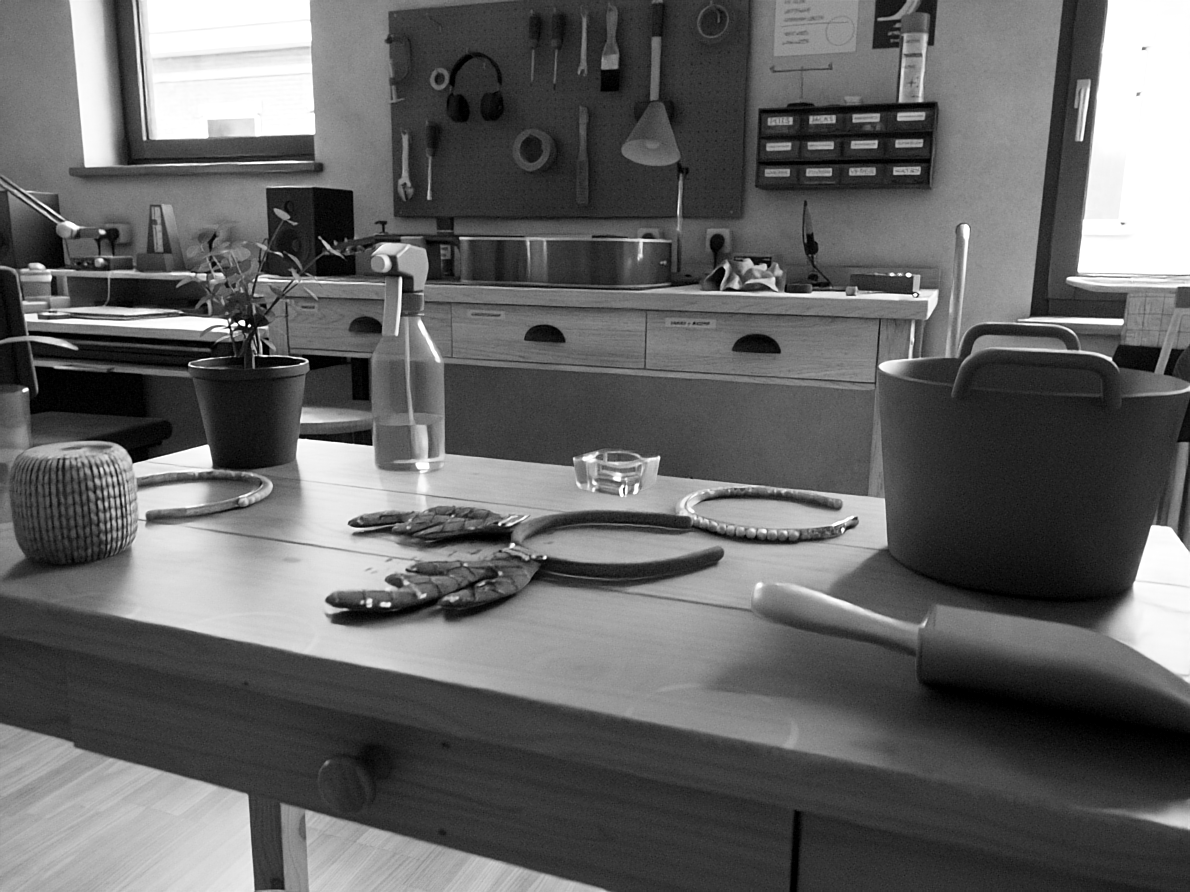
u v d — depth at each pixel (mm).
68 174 3460
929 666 442
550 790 485
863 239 2504
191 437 3474
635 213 2691
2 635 626
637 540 694
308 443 1017
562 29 2635
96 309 2849
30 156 3511
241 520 730
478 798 503
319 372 3215
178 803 1675
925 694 458
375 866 1512
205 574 610
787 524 740
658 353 2099
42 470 608
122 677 585
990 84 2331
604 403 2856
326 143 3043
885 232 2481
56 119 3434
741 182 2568
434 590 563
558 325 2174
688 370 2081
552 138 2740
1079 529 566
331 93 3004
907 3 2364
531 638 517
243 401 876
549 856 493
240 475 848
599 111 2675
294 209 2759
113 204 3409
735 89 2530
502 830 501
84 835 1581
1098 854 366
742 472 2739
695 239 2666
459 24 2780
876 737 416
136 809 1655
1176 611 569
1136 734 422
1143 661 460
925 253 2455
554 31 2628
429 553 658
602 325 2135
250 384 872
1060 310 2530
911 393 600
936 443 590
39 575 604
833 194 2511
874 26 2400
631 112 2643
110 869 1496
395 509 767
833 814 402
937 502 600
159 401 3499
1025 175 2339
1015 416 554
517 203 2816
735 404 2710
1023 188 2346
